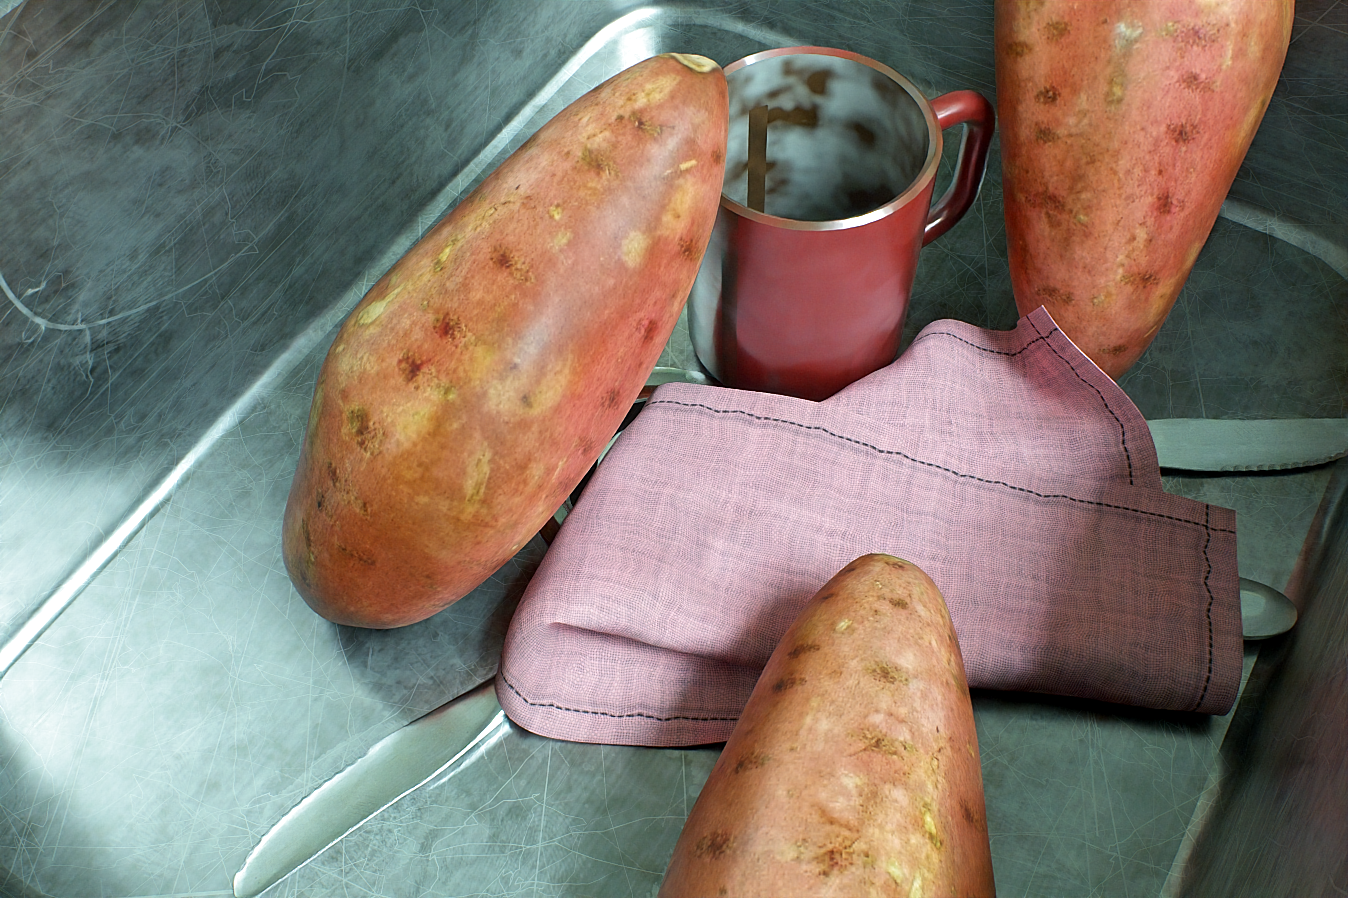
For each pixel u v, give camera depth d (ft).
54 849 1.332
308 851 1.320
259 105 1.469
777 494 1.489
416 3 1.625
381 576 1.308
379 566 1.299
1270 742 1.276
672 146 1.245
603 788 1.357
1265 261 1.722
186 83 1.371
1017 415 1.571
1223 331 1.662
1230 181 1.460
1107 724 1.384
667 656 1.418
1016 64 1.449
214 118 1.421
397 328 1.244
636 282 1.250
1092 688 1.365
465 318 1.228
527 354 1.221
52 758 1.385
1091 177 1.423
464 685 1.421
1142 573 1.439
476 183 1.823
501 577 1.491
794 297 1.430
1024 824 1.329
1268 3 1.361
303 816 1.340
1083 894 1.290
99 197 1.332
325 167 1.598
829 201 1.653
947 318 1.681
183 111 1.382
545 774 1.366
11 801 1.360
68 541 1.472
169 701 1.417
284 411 1.621
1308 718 1.189
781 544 1.464
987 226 1.764
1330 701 1.149
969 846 1.114
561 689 1.387
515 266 1.230
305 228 1.608
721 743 1.381
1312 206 1.712
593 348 1.246
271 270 1.586
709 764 1.368
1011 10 1.439
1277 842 1.086
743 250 1.397
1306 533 1.503
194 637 1.457
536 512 1.296
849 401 1.540
